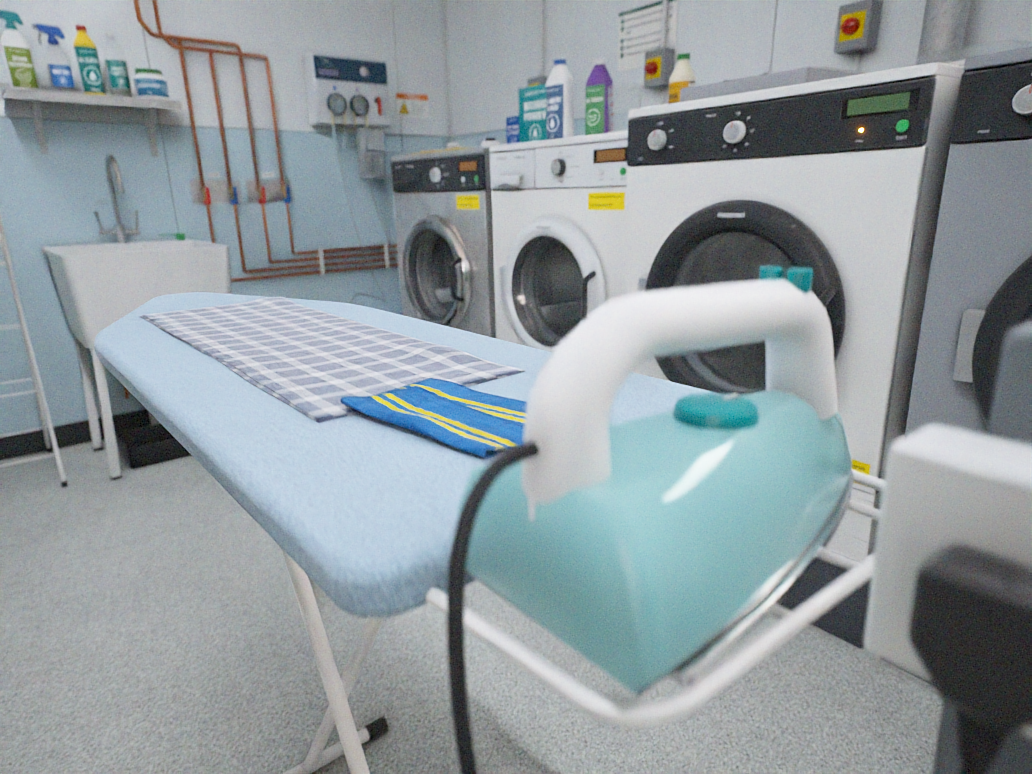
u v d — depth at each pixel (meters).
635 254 1.844
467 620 0.313
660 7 2.659
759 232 1.507
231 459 0.464
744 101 1.517
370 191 3.665
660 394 0.578
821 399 0.379
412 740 1.357
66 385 2.983
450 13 3.688
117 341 0.851
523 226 2.341
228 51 3.071
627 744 1.334
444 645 1.631
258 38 3.178
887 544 0.244
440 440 0.470
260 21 3.170
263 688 1.513
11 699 1.518
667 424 0.336
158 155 3.022
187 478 2.646
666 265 1.719
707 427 0.328
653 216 1.772
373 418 0.536
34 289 2.847
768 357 0.387
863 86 1.330
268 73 3.211
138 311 1.071
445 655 1.597
